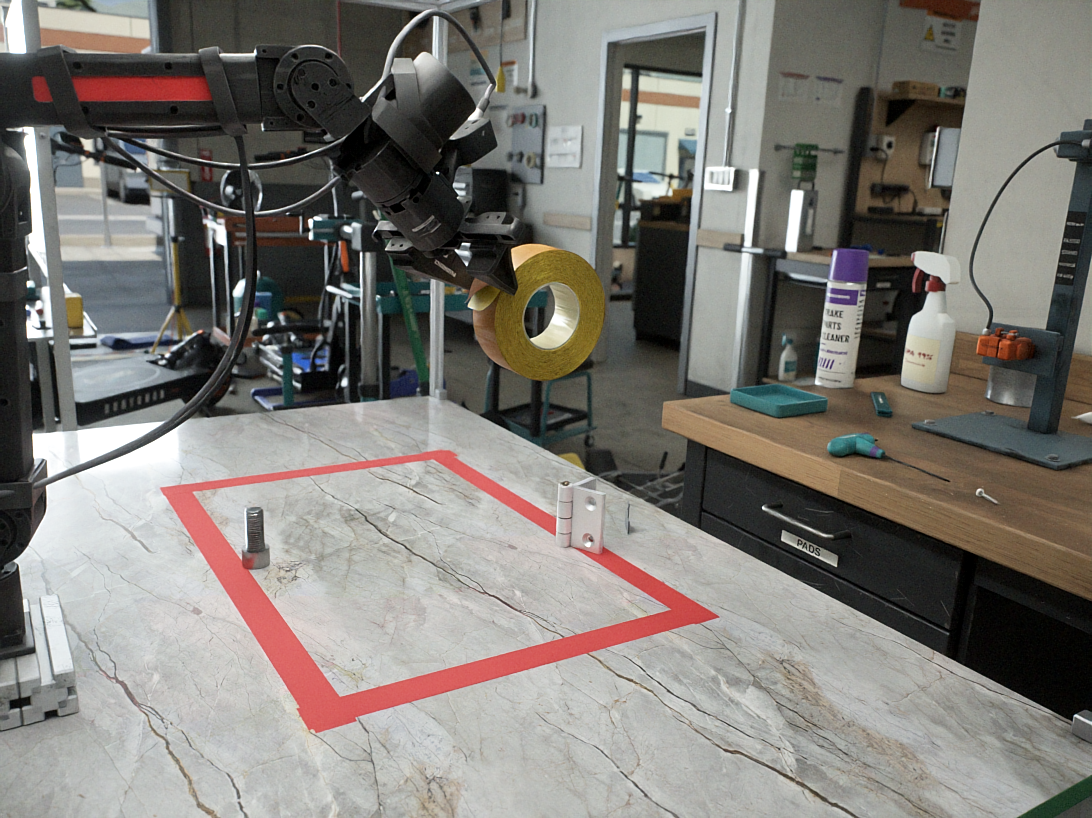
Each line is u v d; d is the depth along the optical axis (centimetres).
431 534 111.7
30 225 70.1
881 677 83.6
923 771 70.4
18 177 66.4
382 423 158.9
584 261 90.5
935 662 86.7
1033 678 117.5
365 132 72.2
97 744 69.3
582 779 67.7
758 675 83.0
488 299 86.9
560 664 83.4
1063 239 125.6
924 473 112.7
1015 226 163.8
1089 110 151.1
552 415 429.3
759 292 494.3
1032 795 68.1
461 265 87.9
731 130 486.4
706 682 81.5
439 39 161.2
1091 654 124.6
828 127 491.5
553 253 88.2
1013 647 112.8
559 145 626.5
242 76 67.8
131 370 417.9
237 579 97.5
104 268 1016.1
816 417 137.5
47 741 69.4
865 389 158.0
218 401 467.0
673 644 87.9
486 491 127.5
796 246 468.1
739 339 496.7
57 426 424.7
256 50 67.5
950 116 536.4
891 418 138.9
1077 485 110.6
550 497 126.3
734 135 484.9
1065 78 153.8
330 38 798.7
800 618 94.3
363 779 66.7
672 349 682.3
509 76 676.4
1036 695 119.1
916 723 76.7
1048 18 155.2
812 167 483.2
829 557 121.1
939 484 108.7
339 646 84.9
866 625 93.4
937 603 107.7
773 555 130.2
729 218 494.3
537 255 87.3
